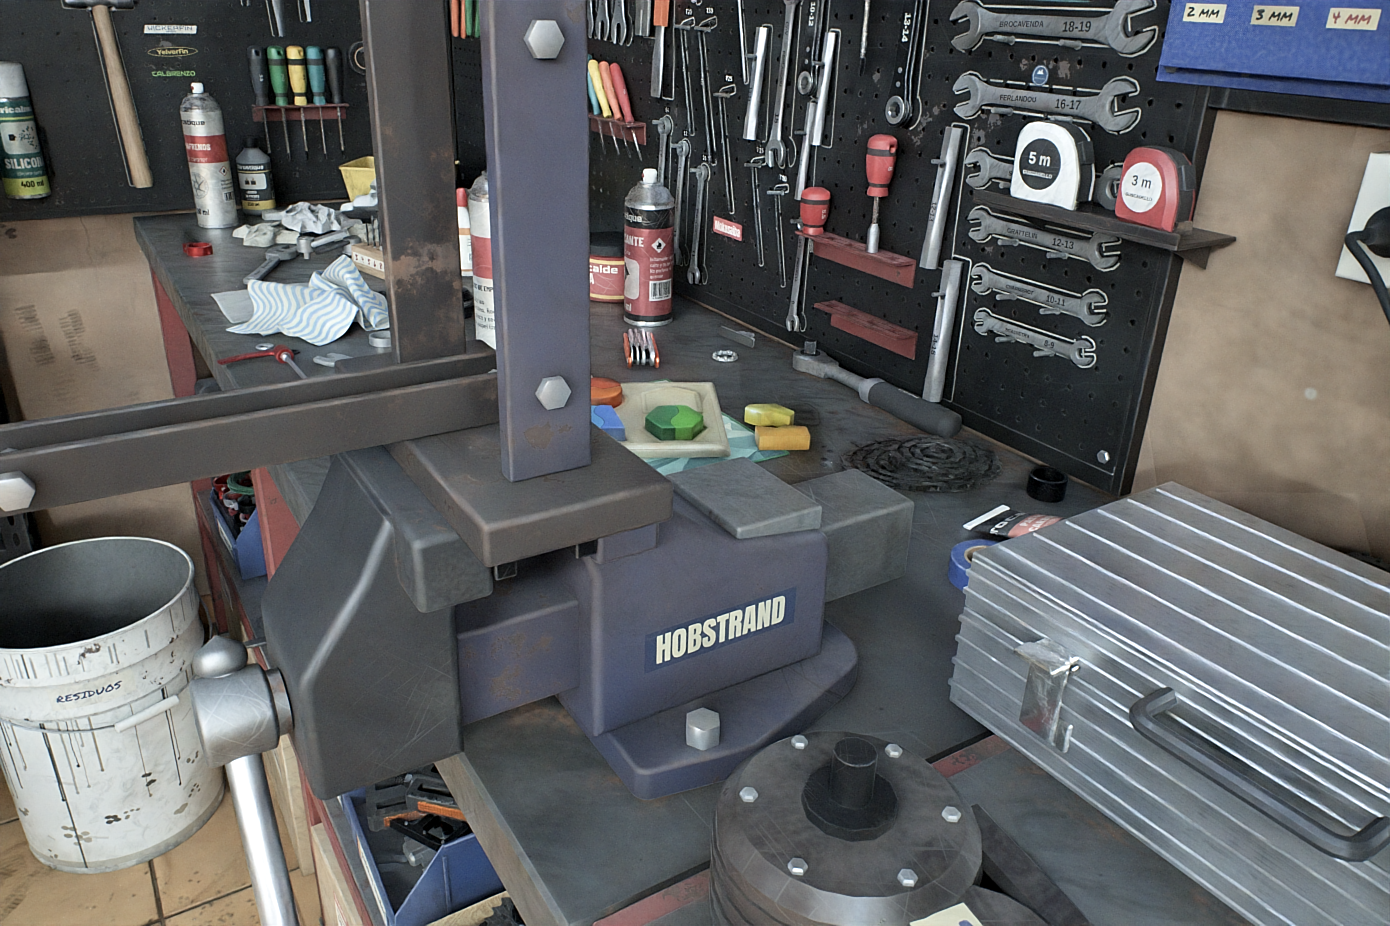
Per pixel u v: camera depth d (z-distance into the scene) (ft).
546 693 1.873
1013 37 3.015
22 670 4.740
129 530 6.858
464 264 5.106
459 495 1.433
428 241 1.799
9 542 5.529
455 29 6.498
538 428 1.458
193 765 5.453
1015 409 3.287
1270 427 2.650
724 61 4.250
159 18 5.869
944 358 3.443
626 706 1.906
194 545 7.127
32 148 5.569
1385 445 2.425
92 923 5.021
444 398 1.597
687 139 4.598
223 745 1.599
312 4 6.258
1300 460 2.601
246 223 6.073
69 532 6.663
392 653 1.610
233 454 1.454
